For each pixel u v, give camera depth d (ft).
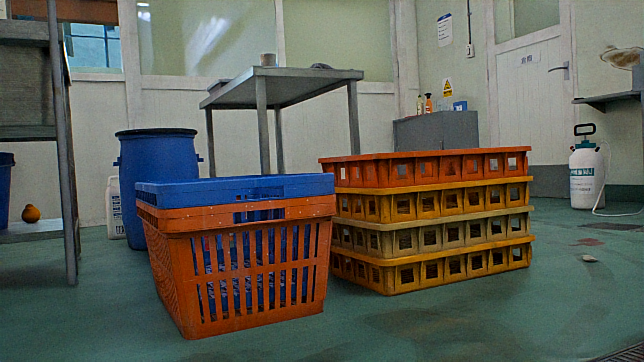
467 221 4.571
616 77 10.584
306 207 3.682
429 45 16.194
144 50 13.139
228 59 14.200
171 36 13.462
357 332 3.397
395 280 4.224
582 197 9.603
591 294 3.967
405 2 16.634
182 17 13.597
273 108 11.367
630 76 10.312
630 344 2.914
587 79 11.197
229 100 10.225
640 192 10.286
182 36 13.598
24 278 6.011
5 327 4.004
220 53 14.092
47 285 5.528
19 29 5.186
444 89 15.641
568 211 9.512
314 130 15.466
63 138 5.261
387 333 3.342
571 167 9.791
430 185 4.350
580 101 10.514
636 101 10.235
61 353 3.325
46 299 4.874
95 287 5.283
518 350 2.922
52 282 5.676
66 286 5.418
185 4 13.633
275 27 14.869
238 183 3.438
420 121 14.748
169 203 3.253
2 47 5.379
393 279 4.241
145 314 4.142
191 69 13.713
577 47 11.369
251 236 3.538
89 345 3.452
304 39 15.317
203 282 3.410
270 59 7.498
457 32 14.951
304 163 15.308
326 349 3.117
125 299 4.690
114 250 7.889
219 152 14.067
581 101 10.492
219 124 14.065
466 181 4.596
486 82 14.012
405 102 16.556
